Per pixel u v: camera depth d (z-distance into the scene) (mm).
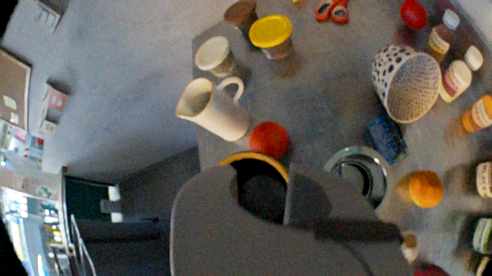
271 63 333
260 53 351
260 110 314
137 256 748
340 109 259
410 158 193
